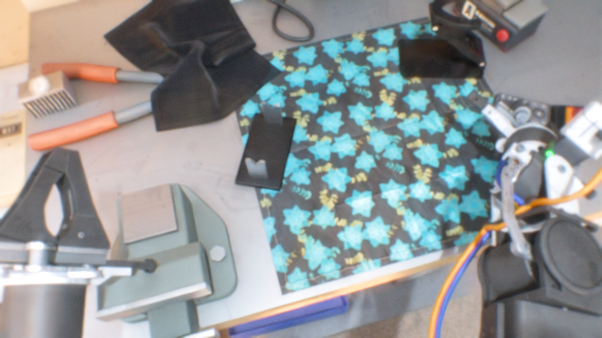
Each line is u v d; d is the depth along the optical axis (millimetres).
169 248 450
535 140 435
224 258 503
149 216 458
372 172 563
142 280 405
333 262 512
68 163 347
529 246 339
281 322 1144
